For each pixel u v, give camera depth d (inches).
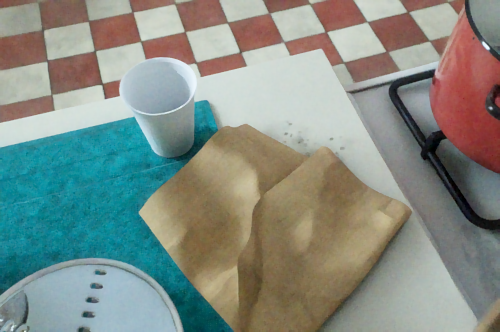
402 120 23.42
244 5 77.47
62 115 21.49
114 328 15.63
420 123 23.31
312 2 77.68
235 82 22.49
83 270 16.70
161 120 17.47
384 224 17.65
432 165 21.55
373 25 74.57
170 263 17.46
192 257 17.18
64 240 18.03
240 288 14.66
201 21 75.52
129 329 15.60
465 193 21.19
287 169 18.77
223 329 16.18
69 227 18.32
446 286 17.11
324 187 18.03
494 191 21.23
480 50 17.12
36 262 17.58
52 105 66.43
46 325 15.72
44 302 16.12
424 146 21.70
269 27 74.64
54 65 70.53
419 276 17.31
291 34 73.74
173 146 19.19
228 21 75.47
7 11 76.83
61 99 67.01
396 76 24.67
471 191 21.24
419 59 70.51
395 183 19.41
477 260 19.51
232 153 17.95
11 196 19.08
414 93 24.35
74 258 17.64
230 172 17.98
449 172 21.78
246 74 22.76
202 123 20.98
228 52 71.79
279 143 20.21
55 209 18.74
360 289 17.06
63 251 17.79
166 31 74.34
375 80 24.54
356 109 23.53
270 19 75.63
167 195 17.31
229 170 17.99
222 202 18.02
